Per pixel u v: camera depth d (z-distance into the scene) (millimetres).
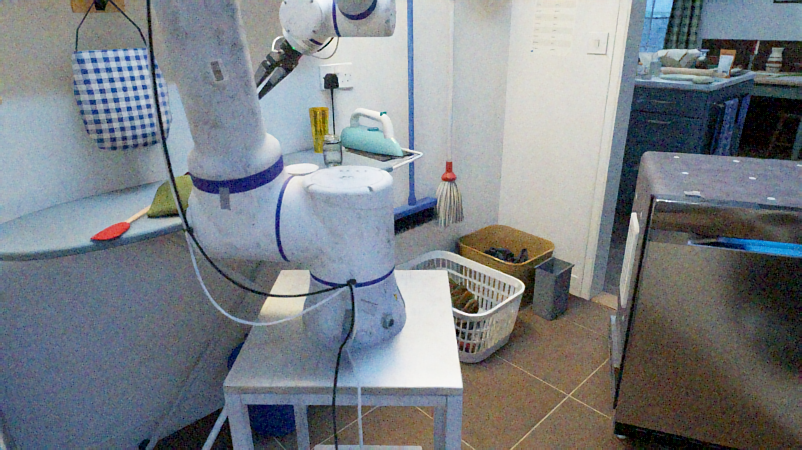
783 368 1376
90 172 1374
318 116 1710
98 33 1304
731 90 3175
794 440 1435
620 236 3208
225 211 845
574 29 2214
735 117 3417
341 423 1772
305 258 882
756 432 1465
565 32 2246
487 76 2420
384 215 858
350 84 1876
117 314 1522
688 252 1353
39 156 1286
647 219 1410
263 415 1666
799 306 1307
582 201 2400
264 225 856
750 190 1428
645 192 1633
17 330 1354
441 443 1318
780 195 1388
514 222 2728
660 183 1503
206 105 763
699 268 1358
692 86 2978
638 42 2137
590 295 2495
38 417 1446
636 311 1459
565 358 2086
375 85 1969
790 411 1410
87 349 1489
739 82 3316
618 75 2112
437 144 2303
